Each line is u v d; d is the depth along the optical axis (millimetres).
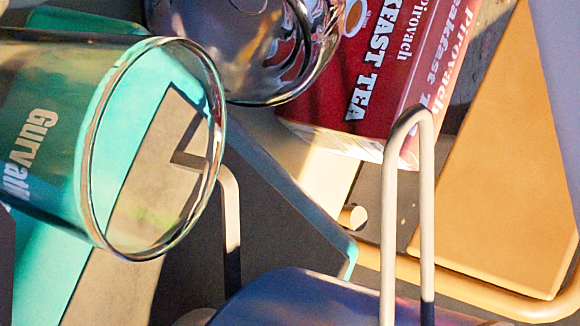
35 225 562
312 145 884
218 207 658
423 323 576
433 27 815
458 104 2889
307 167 885
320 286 615
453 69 852
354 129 806
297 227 727
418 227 1189
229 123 655
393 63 807
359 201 2491
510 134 1214
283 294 607
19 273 556
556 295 1143
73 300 578
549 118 1214
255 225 690
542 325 2236
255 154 680
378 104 804
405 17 813
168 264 632
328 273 768
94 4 672
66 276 573
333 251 768
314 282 619
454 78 856
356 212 1205
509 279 1153
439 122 851
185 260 643
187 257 644
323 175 905
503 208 1183
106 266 592
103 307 596
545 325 2234
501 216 1180
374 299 605
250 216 684
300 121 824
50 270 564
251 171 676
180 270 641
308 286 615
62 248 567
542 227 1169
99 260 587
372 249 1188
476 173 1202
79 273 580
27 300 556
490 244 1170
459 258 1169
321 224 753
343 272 783
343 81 818
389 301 530
